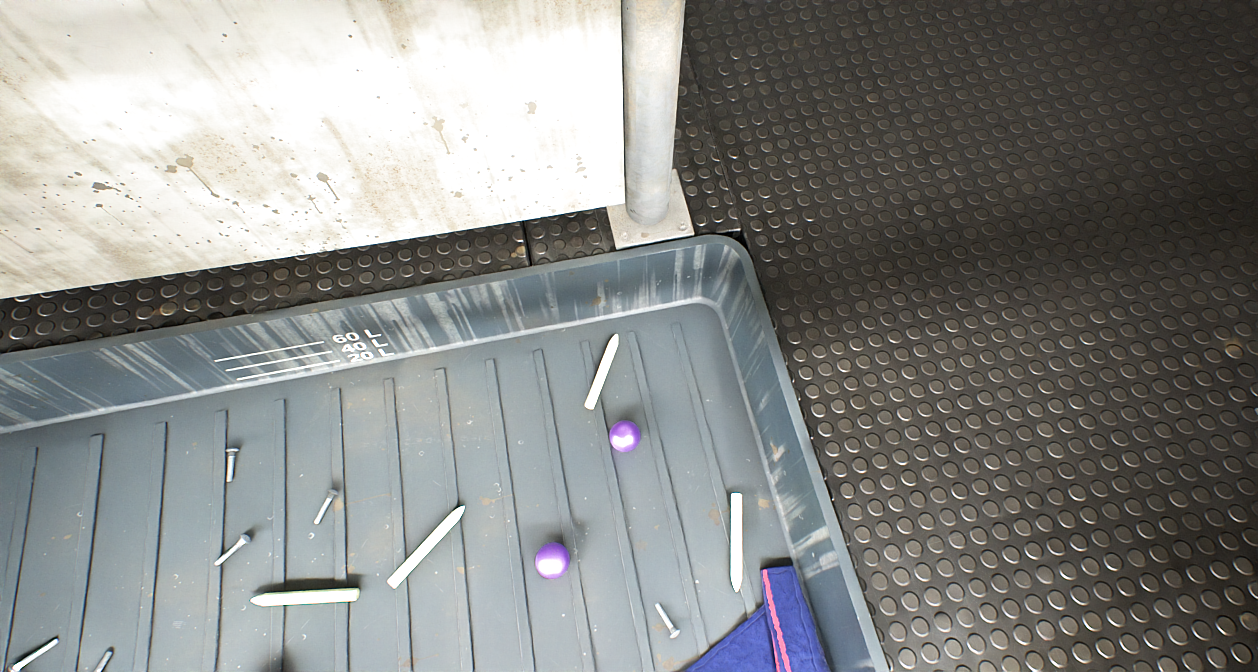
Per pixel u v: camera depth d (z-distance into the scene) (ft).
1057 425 2.955
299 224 2.908
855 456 2.882
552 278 3.210
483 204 3.023
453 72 2.380
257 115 2.391
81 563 3.094
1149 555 2.767
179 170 2.542
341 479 3.233
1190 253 3.280
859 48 3.740
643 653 2.972
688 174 3.419
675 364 3.492
